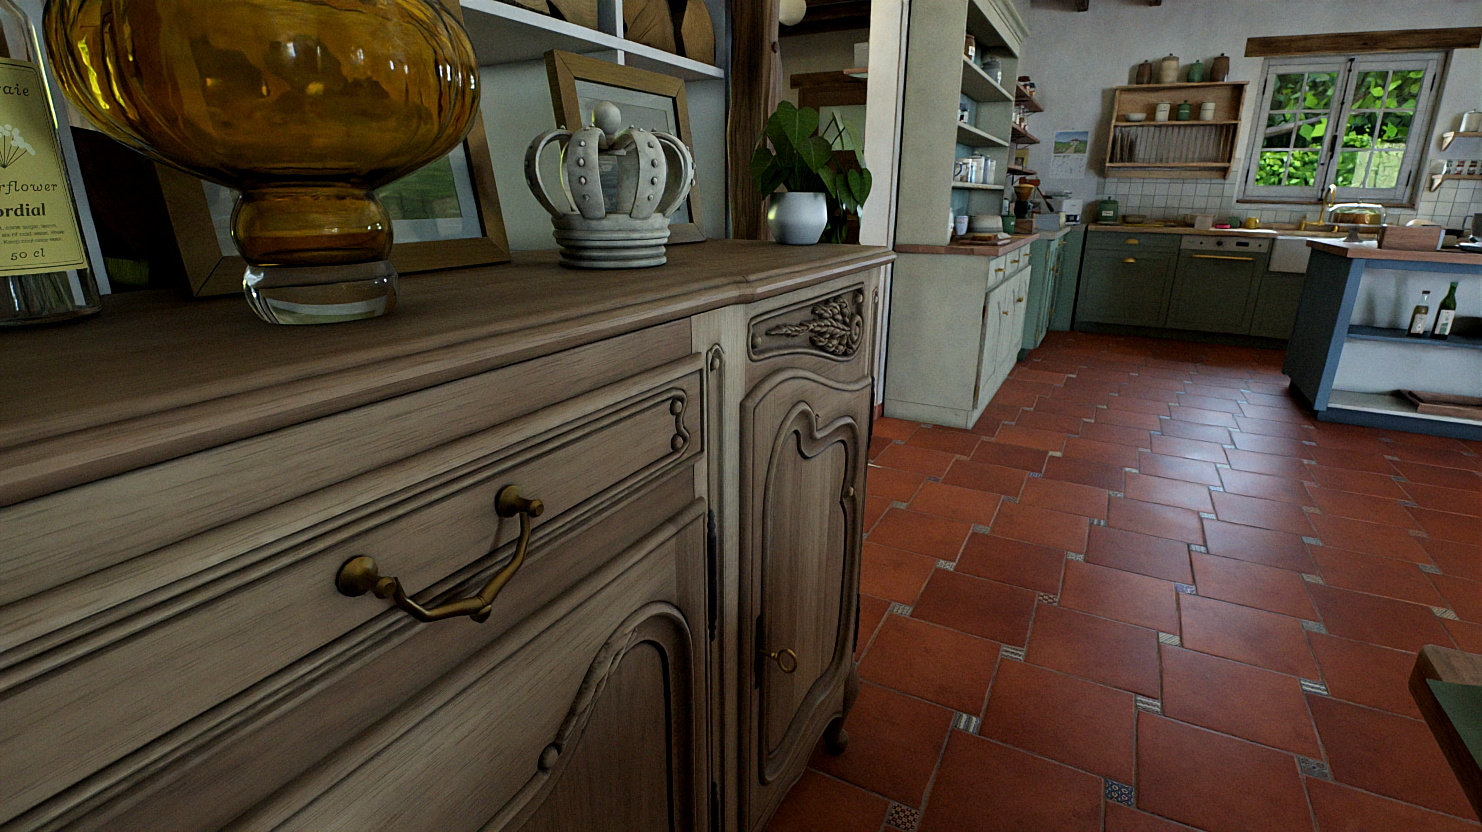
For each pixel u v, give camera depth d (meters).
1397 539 2.363
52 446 0.255
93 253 0.590
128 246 0.628
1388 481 2.858
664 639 0.699
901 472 2.942
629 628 0.618
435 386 0.418
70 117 4.029
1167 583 2.098
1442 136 4.977
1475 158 4.920
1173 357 5.090
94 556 0.278
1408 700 1.590
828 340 1.013
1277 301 5.259
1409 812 1.291
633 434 0.589
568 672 0.556
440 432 0.425
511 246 1.380
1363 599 2.005
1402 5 4.886
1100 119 6.013
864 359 1.159
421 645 0.436
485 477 0.447
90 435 0.266
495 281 0.670
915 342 3.488
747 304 0.758
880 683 1.669
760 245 1.147
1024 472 2.946
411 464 0.402
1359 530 2.430
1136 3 5.658
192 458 0.306
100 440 0.267
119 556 0.286
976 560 2.234
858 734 1.508
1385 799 1.322
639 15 1.224
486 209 0.809
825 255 0.968
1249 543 2.341
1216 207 5.775
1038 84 6.167
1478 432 3.337
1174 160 5.650
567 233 0.766
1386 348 3.671
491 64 1.279
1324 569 2.172
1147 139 5.701
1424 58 4.976
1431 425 3.422
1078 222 5.939
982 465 3.021
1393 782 1.361
